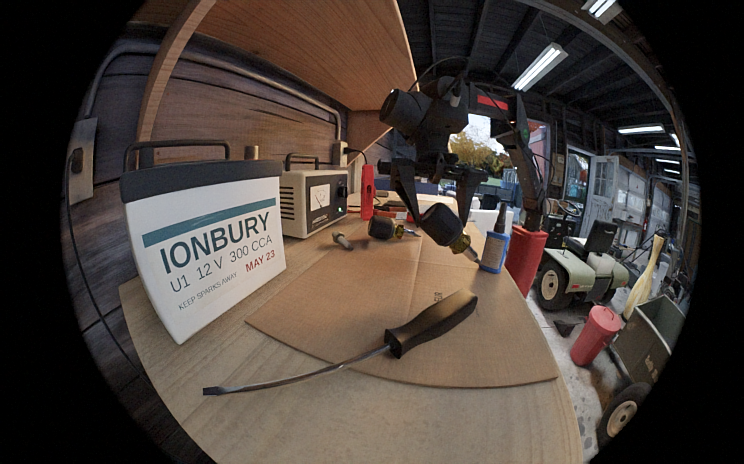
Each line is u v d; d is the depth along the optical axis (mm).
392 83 555
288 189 348
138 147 88
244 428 50
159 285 80
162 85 90
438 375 115
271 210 222
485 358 124
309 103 611
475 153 33304
